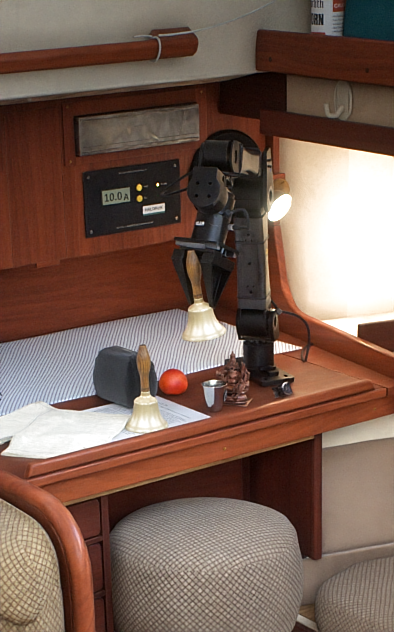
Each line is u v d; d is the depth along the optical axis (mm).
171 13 3105
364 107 3149
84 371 3435
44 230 3333
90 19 3003
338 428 3259
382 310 3734
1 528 2529
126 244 3464
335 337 3512
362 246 3661
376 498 3434
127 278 3826
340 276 3674
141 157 3425
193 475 3347
